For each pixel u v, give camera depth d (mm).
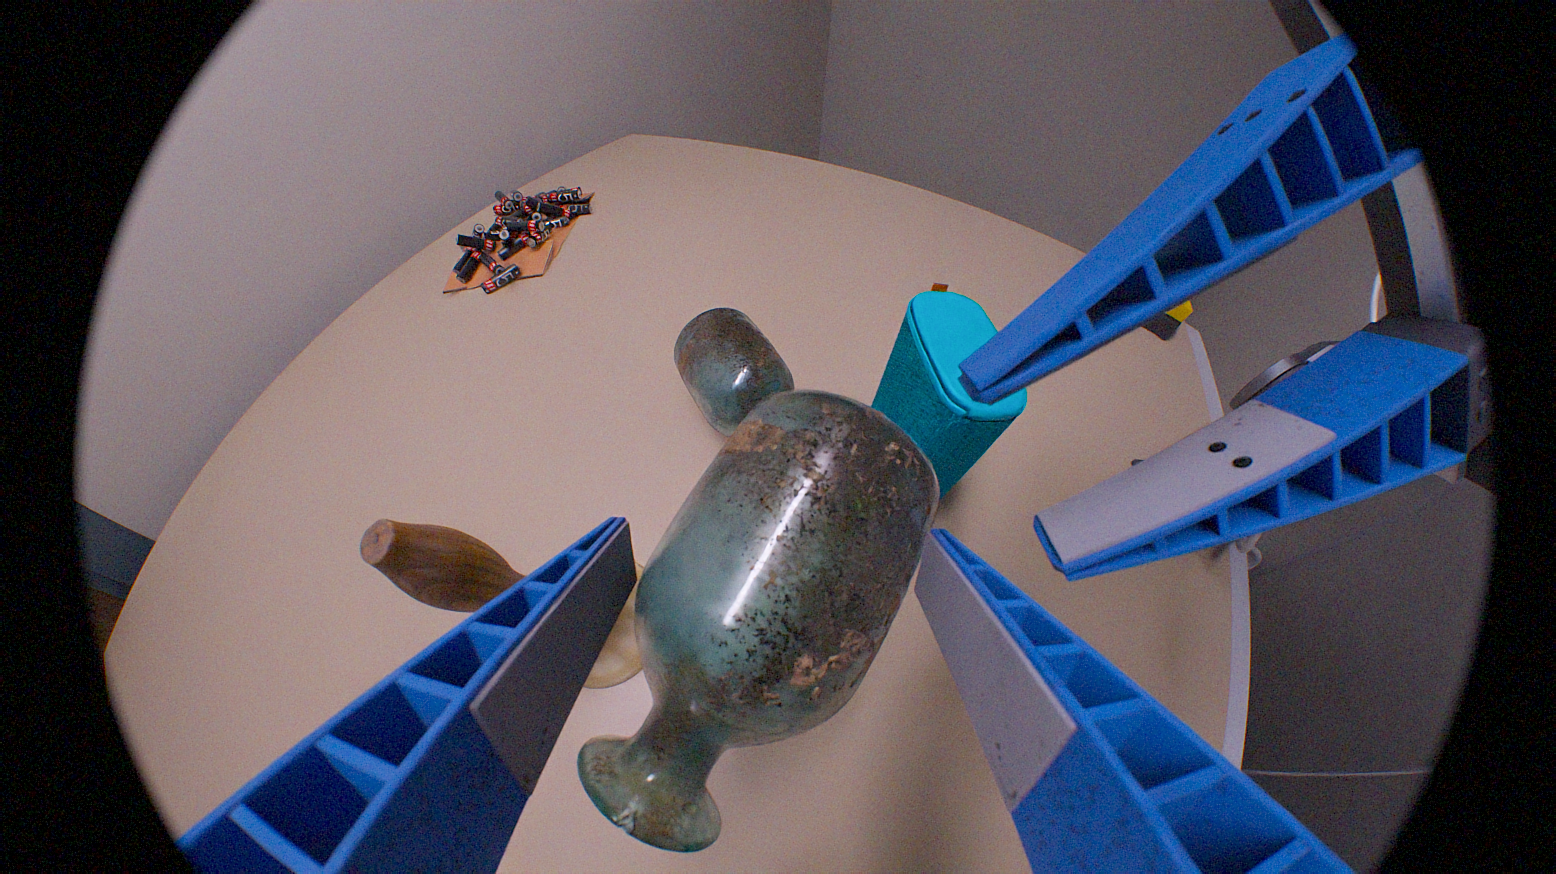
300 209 289
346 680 176
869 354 328
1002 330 67
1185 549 53
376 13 215
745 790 174
